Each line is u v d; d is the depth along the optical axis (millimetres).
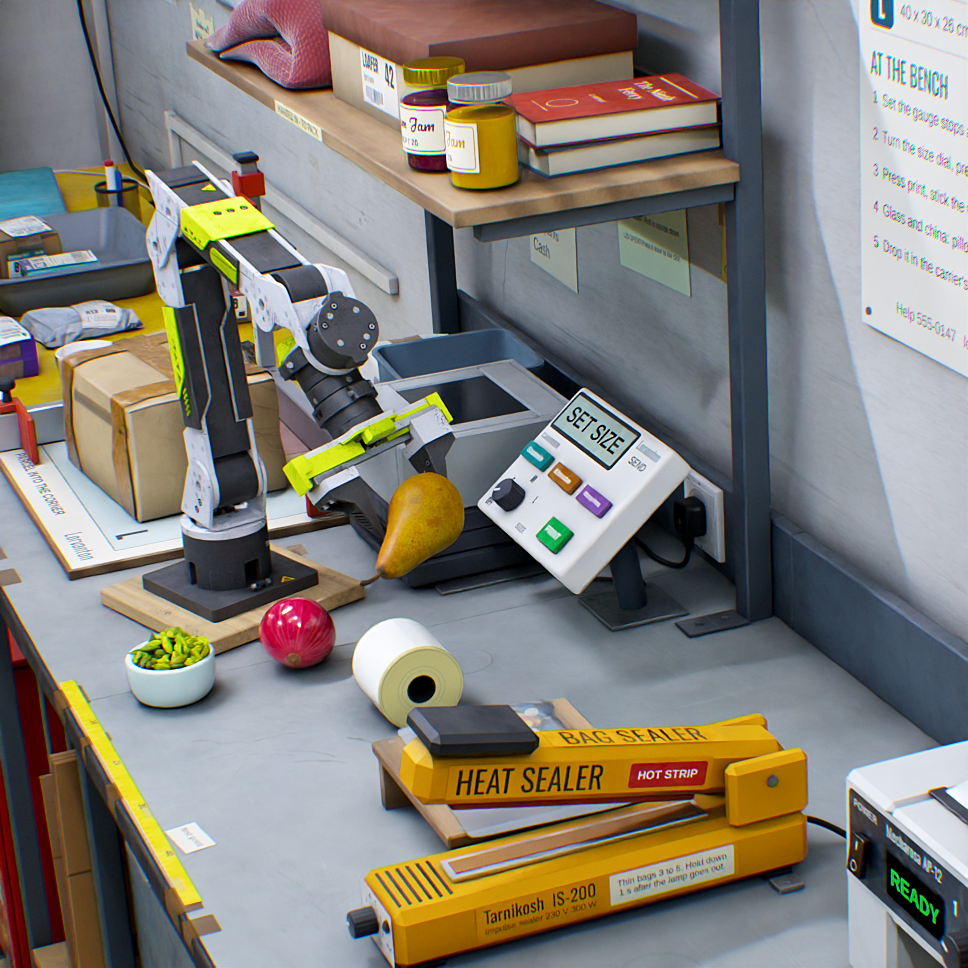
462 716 2072
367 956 2112
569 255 3139
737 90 2466
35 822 3469
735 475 2635
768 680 2547
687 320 2846
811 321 2560
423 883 2099
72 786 2847
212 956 2126
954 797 1861
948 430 2342
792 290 2587
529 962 2088
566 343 3210
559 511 2621
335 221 4061
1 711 3395
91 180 5124
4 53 5434
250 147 4461
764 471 2622
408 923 2057
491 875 2105
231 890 2226
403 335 3840
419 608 2764
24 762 3432
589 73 2636
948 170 2244
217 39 3069
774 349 2652
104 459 3059
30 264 4336
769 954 2077
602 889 2116
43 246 4418
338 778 2408
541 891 2093
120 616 2793
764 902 2153
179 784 2417
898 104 2304
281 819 2340
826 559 2548
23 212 4704
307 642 2594
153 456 2987
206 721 2539
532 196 2420
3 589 2885
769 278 2631
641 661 2606
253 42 2998
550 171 2478
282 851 2285
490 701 2542
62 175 5178
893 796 1875
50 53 5470
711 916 2137
